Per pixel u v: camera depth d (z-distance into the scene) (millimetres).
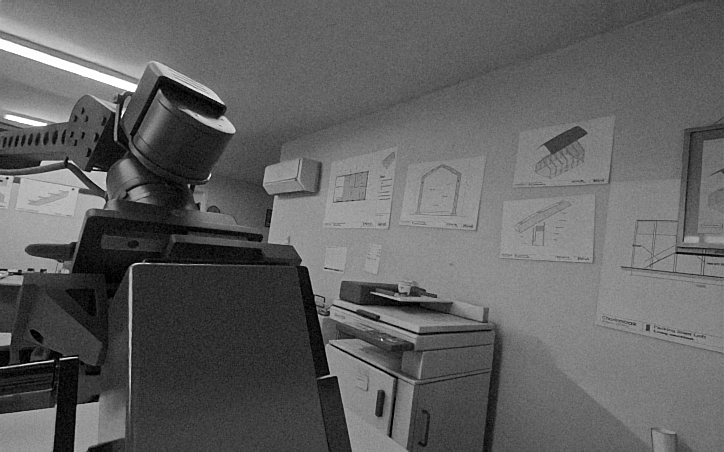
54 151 377
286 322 171
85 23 2078
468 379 1578
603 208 1515
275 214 3969
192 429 129
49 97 3495
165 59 2392
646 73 1465
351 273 2775
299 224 3518
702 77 1327
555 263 1632
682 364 1259
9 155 490
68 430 133
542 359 1616
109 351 163
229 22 1885
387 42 1878
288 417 152
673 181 1348
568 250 1594
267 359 158
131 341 131
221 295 158
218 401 139
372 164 2763
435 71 2099
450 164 2177
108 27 2089
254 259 250
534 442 1593
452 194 2132
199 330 146
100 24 2068
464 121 2143
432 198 2248
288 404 154
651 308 1343
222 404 139
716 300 1214
